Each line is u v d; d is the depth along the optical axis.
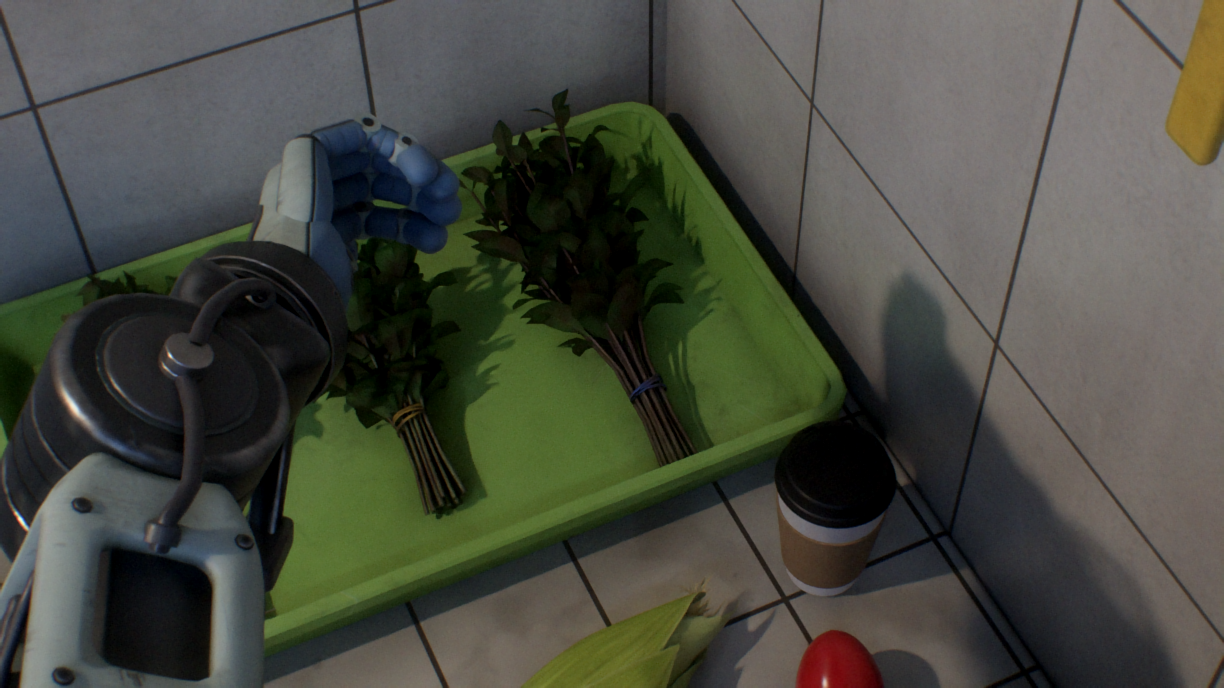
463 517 1.099
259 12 1.090
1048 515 0.966
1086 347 0.867
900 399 1.096
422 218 0.774
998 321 0.942
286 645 1.039
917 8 0.906
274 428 0.578
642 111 1.249
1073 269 0.853
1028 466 0.968
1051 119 0.825
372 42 1.145
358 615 1.048
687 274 1.218
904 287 1.035
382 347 1.105
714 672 1.036
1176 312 0.784
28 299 1.148
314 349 0.626
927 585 1.071
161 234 1.187
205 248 1.175
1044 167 0.845
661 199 1.260
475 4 1.159
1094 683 0.984
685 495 1.112
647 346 1.180
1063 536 0.958
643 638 0.987
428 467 1.095
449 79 1.197
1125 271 0.811
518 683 1.033
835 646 0.982
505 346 1.181
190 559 0.536
